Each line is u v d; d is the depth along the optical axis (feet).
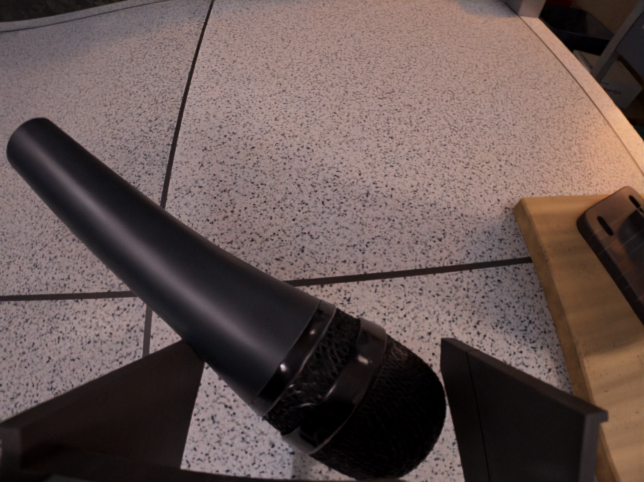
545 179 0.798
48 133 0.338
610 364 0.517
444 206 0.741
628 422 0.464
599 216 0.645
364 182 0.765
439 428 0.301
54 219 0.694
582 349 0.533
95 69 0.995
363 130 0.847
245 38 1.063
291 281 0.645
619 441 0.450
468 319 0.616
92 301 0.604
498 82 0.996
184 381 0.308
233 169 0.773
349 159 0.797
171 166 0.774
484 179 0.785
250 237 0.688
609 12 4.331
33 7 1.212
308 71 0.967
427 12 1.220
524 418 0.193
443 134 0.854
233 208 0.720
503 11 1.310
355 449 0.280
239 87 0.923
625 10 4.080
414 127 0.861
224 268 0.327
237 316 0.304
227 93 0.909
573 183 0.798
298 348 0.295
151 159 0.785
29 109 0.900
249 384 0.297
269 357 0.292
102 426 0.171
